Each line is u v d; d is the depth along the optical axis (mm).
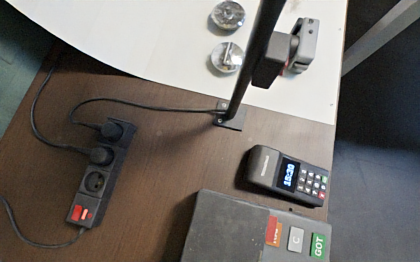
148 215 425
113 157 419
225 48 490
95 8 467
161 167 451
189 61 520
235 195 436
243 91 326
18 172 447
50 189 438
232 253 320
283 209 429
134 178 445
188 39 538
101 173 408
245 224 331
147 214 426
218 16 524
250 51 229
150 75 506
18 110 485
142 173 448
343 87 1337
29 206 429
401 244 1094
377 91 1330
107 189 410
